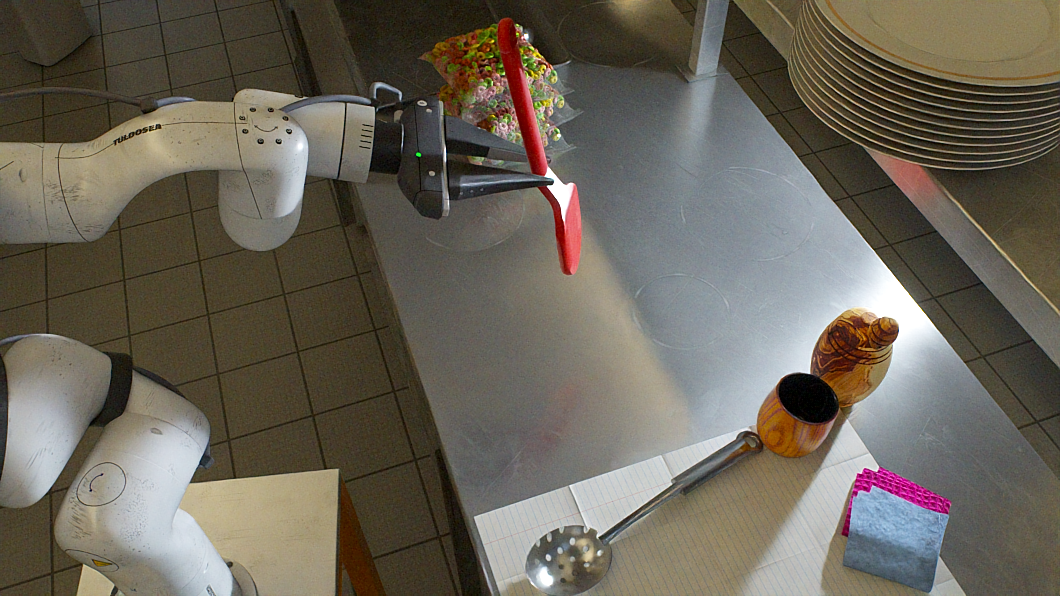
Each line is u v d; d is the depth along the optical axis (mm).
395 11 1615
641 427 1068
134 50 3071
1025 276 711
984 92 698
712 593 941
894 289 1195
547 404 1091
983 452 1040
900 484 1008
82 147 746
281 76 2967
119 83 2958
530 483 1024
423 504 1992
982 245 746
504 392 1103
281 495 1140
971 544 970
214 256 2468
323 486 1147
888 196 2570
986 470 1025
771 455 1042
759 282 1206
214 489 1147
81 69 3009
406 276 1223
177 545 865
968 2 788
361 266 2436
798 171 1340
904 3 788
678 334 1154
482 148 927
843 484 1017
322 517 1120
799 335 1150
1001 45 748
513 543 979
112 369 834
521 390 1104
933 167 791
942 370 1112
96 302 2372
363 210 1305
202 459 911
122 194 728
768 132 1396
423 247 1256
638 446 1052
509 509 1004
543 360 1132
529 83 1271
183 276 2424
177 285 2405
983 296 2335
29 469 767
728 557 965
